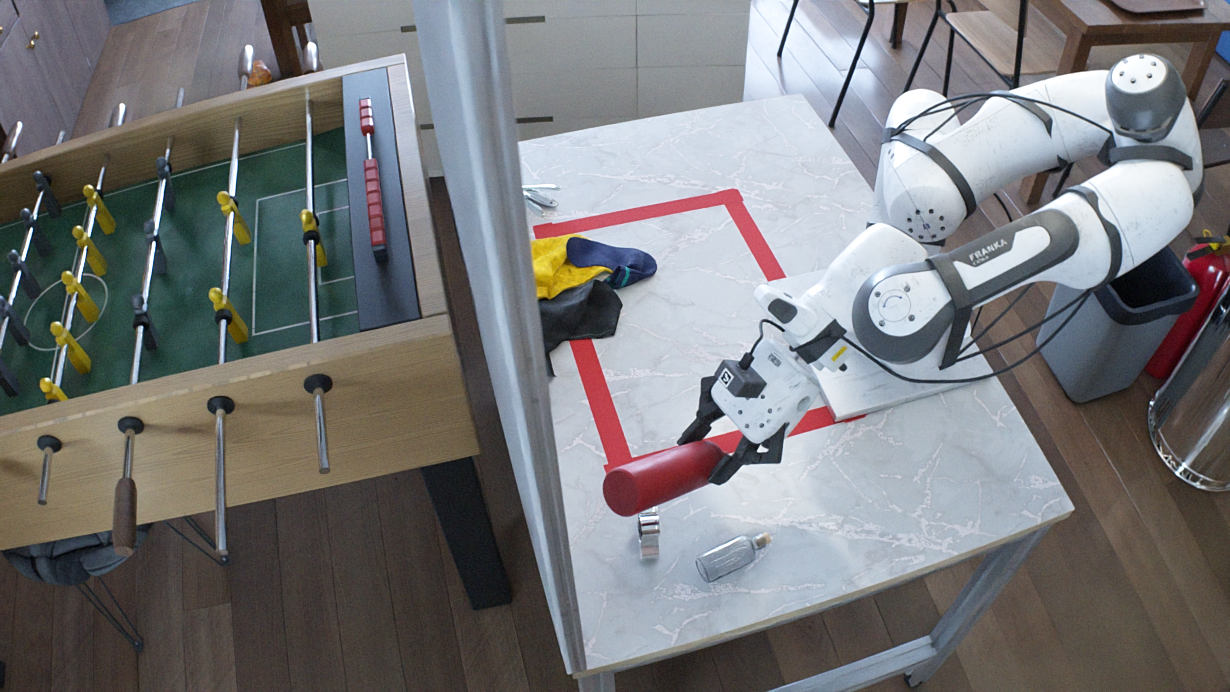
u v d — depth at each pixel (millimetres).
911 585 1950
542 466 704
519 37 2392
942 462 1254
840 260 1014
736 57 2462
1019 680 1778
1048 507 1195
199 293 1486
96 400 1175
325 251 1502
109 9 3955
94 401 1174
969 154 1045
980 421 1297
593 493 1241
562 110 2590
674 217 1594
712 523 1206
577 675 1084
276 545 2050
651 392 1350
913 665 1618
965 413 1307
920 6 3616
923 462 1255
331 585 1984
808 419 1310
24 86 2657
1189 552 1938
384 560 2028
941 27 3502
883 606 1921
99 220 1556
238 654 1865
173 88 3374
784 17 3525
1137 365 2164
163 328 1435
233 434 1279
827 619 1908
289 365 1210
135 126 1616
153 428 1221
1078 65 2344
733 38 2414
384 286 1301
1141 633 1815
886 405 1311
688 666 1852
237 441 1293
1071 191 891
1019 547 1268
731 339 1412
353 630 1913
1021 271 849
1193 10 2279
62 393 1243
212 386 1193
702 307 1456
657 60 2466
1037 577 1938
